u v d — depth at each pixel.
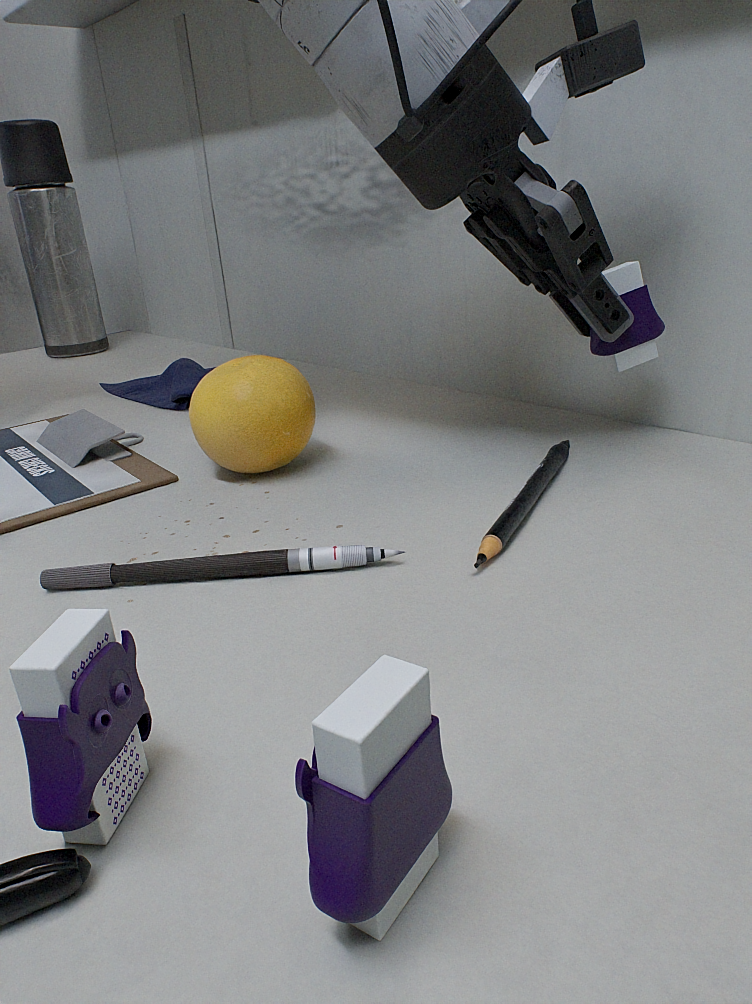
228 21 0.709
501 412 0.563
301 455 0.504
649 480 0.419
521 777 0.218
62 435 0.538
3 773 0.236
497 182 0.377
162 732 0.249
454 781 0.219
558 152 0.500
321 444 0.523
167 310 0.987
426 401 0.607
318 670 0.275
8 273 1.419
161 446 0.546
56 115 1.049
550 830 0.200
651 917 0.174
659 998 0.157
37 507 0.436
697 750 0.223
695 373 0.478
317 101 0.654
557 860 0.191
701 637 0.276
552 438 0.499
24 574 0.366
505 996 0.160
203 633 0.304
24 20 0.855
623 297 0.439
